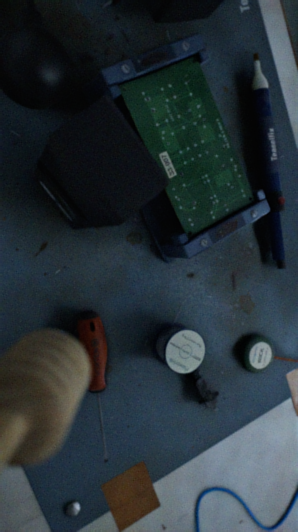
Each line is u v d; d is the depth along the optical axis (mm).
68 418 77
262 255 455
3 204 350
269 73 447
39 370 76
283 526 488
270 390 468
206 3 362
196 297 426
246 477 464
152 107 338
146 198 240
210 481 445
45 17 355
